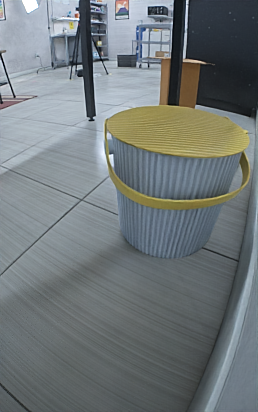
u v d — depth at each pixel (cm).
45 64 439.9
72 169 73.0
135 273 42.3
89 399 23.9
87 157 79.7
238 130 36.4
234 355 21.9
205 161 29.1
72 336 31.9
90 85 99.1
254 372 14.6
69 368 27.6
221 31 105.3
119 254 46.0
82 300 37.5
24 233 50.0
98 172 71.3
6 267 42.0
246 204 58.8
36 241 48.5
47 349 29.7
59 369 27.3
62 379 26.0
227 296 37.5
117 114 41.2
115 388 25.5
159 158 29.6
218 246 47.2
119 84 208.6
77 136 96.0
